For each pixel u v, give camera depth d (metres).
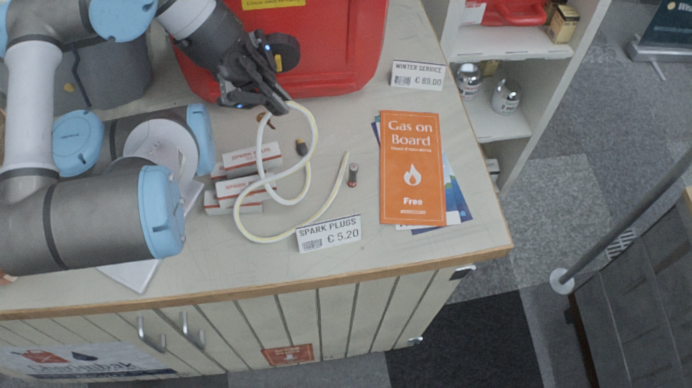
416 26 0.960
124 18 0.397
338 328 1.128
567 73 1.236
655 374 1.069
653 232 1.073
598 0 1.005
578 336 1.587
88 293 0.683
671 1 1.903
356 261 0.726
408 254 0.733
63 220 0.348
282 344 1.186
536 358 1.552
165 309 0.831
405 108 0.859
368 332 1.218
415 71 0.857
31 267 0.358
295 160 0.803
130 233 0.357
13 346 0.949
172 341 1.028
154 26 0.951
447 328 1.602
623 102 2.107
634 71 2.217
